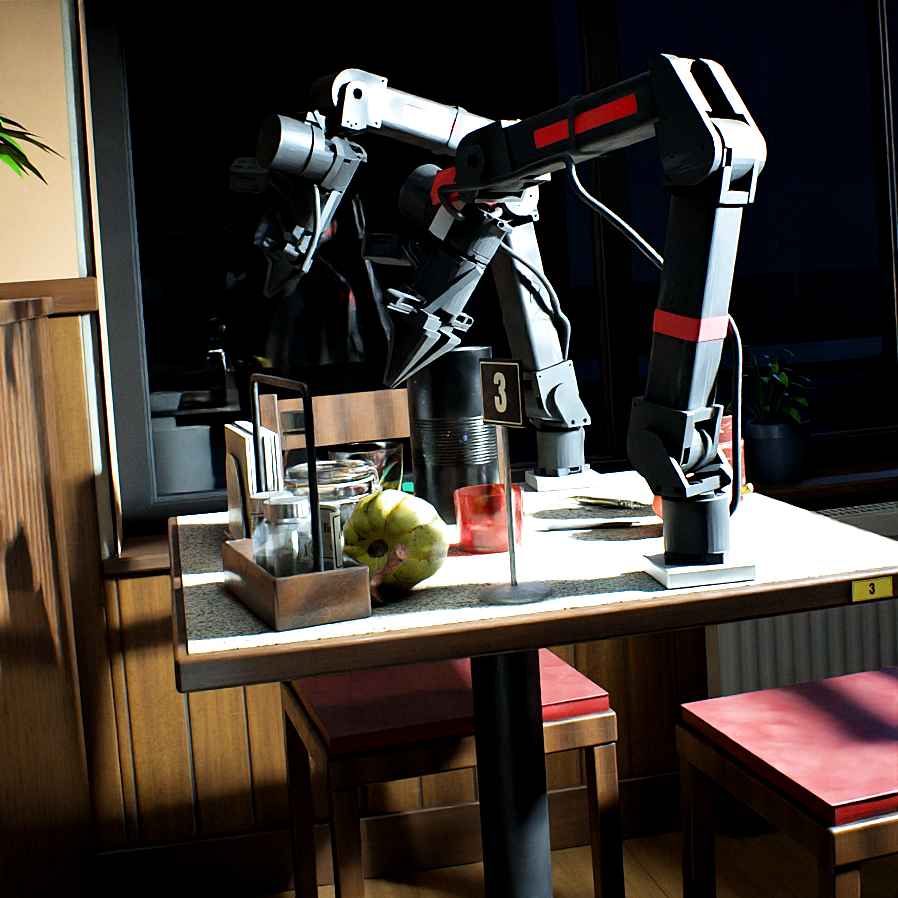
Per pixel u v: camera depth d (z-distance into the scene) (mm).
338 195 1614
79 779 2062
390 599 1236
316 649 1105
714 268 1198
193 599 1281
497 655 1469
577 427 1790
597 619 1160
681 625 1178
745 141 1187
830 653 2402
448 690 1869
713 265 1195
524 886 1482
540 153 1298
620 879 1818
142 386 2399
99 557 2236
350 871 1708
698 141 1163
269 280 1642
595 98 1251
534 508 1651
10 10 2175
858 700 1708
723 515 1226
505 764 1475
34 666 1662
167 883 2262
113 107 2370
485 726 1481
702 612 1182
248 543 1327
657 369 1230
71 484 2220
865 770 1474
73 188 2210
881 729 1597
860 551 1300
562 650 2411
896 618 2428
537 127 1298
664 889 2225
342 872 1705
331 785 1697
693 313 1200
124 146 2377
